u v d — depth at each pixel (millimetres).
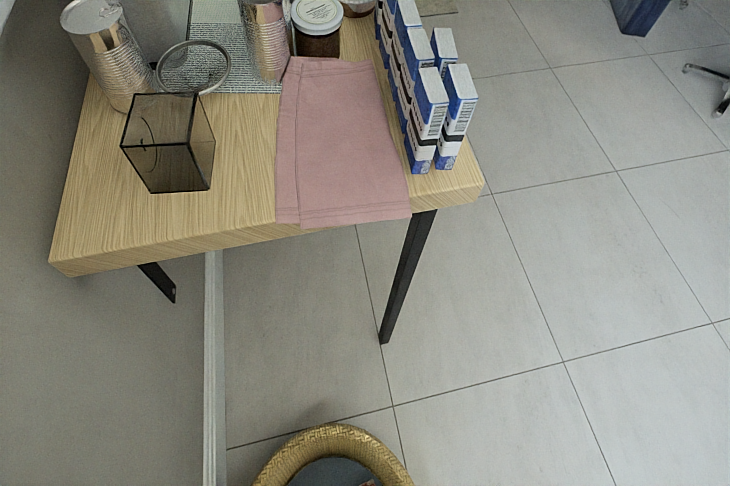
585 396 1103
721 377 1143
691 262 1329
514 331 1188
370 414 1060
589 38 1929
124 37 455
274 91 551
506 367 1135
